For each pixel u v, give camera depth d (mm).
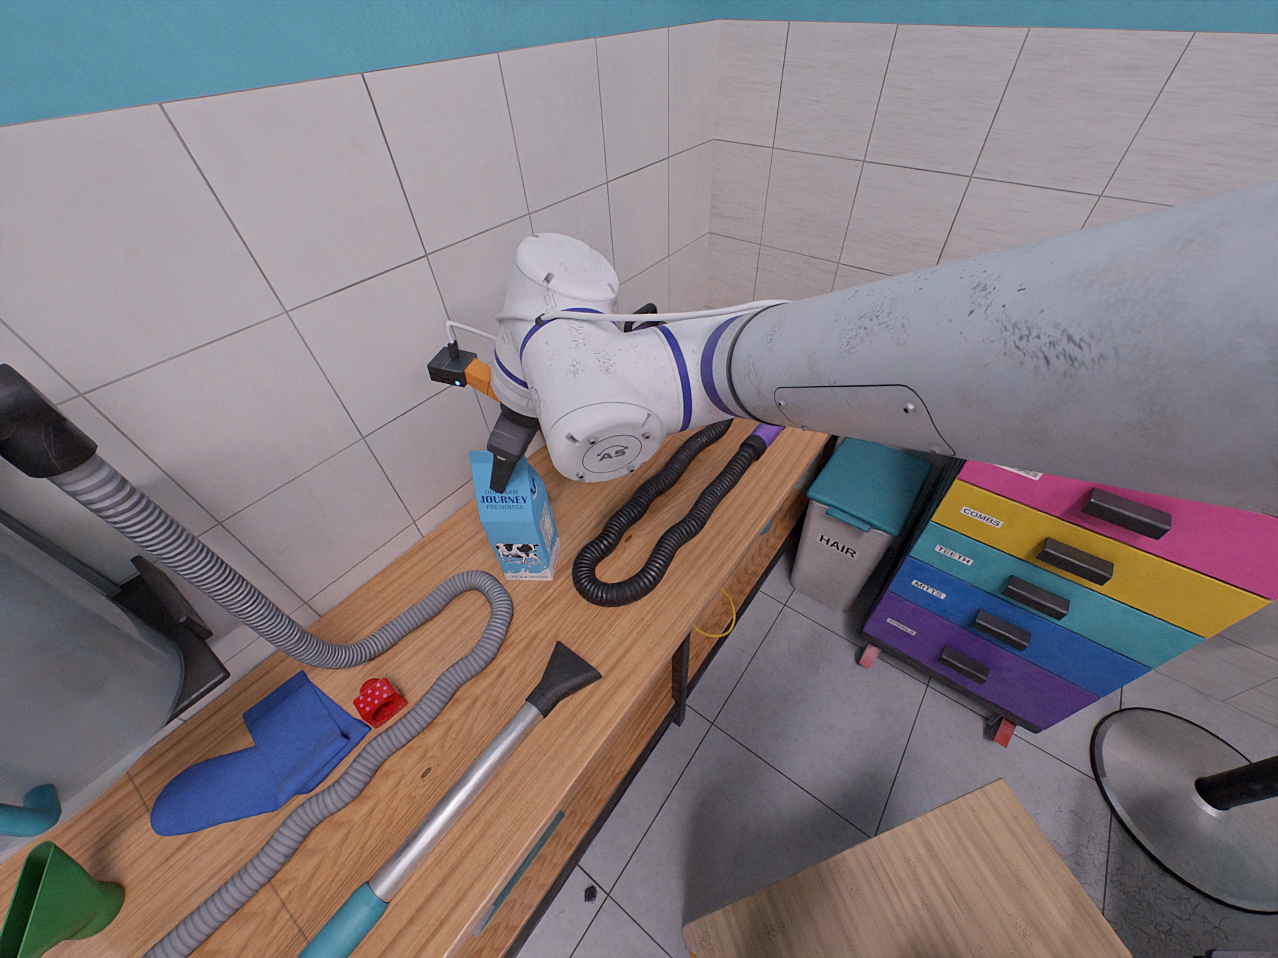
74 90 401
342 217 591
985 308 167
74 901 512
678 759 1146
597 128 841
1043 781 1102
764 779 1115
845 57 894
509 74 681
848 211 1043
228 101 474
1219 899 951
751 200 1150
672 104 963
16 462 356
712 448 1054
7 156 388
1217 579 671
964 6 772
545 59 714
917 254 1016
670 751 1158
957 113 851
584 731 669
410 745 661
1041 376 149
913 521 1435
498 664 736
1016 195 870
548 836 908
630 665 731
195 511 595
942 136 881
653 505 946
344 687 717
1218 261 114
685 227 1172
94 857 583
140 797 625
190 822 602
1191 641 739
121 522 418
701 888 986
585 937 939
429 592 823
